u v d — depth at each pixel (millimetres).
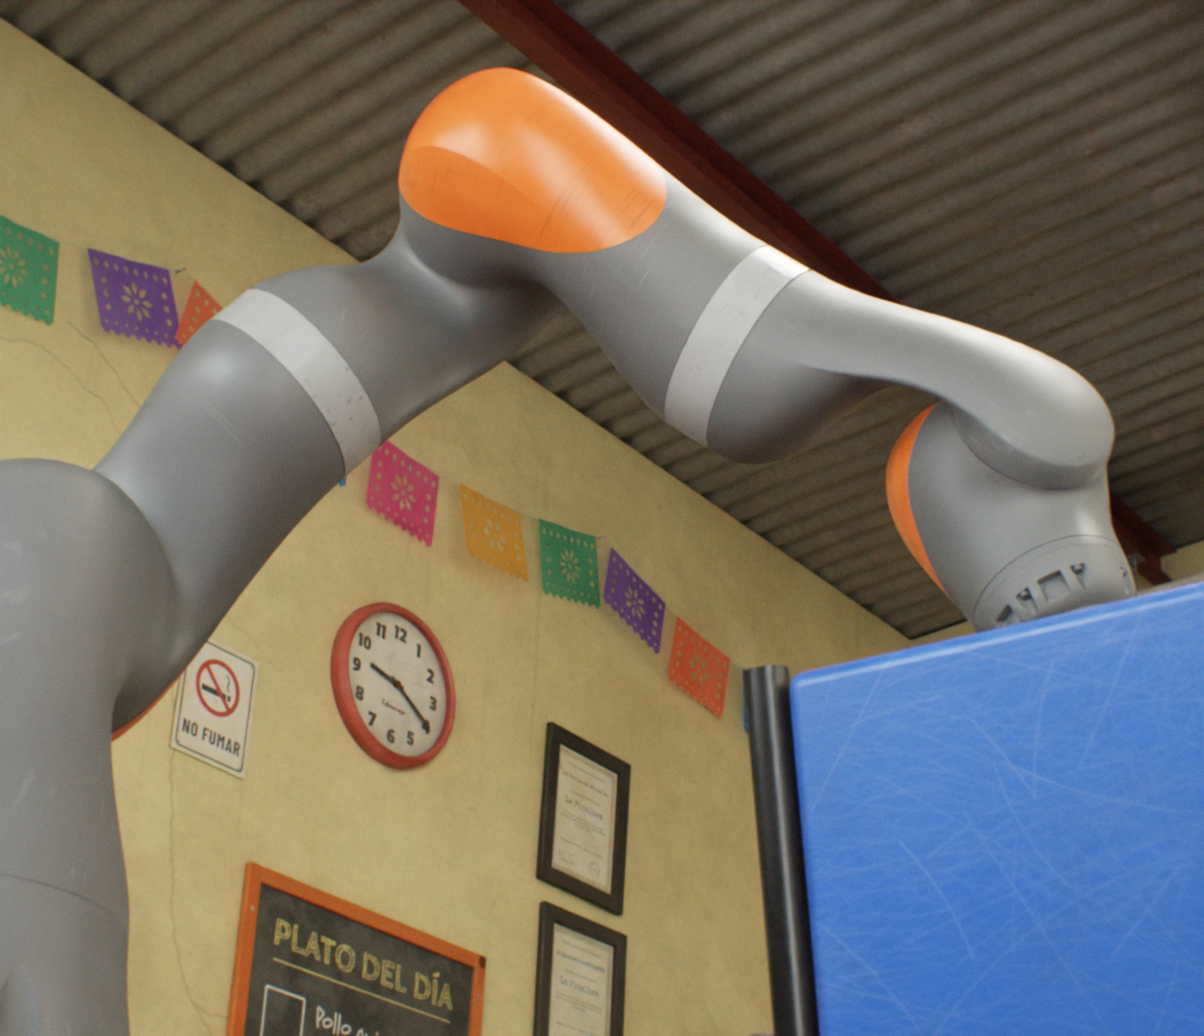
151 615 1311
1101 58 3799
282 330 1373
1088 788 784
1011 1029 778
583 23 3735
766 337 1376
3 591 1230
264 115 3966
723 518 5134
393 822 3970
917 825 818
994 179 4096
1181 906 754
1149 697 779
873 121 3947
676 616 4870
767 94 3905
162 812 3540
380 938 3845
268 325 1375
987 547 1319
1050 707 799
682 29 3763
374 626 4050
